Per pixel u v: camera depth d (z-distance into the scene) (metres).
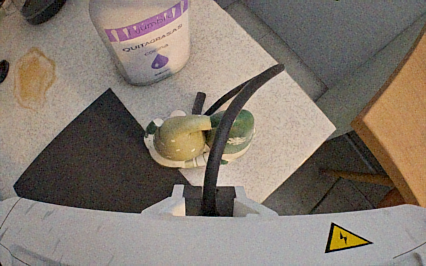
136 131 0.353
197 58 0.380
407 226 0.094
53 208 0.102
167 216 0.108
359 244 0.088
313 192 1.274
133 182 0.343
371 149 0.393
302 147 0.372
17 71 0.354
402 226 0.095
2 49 0.357
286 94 0.382
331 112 0.655
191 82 0.373
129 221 0.101
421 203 0.354
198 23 0.389
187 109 0.367
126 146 0.349
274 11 1.269
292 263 0.082
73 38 0.370
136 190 0.341
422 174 0.362
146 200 0.340
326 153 1.310
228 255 0.086
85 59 0.366
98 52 0.370
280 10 1.228
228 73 0.380
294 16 1.183
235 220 0.106
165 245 0.089
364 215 0.107
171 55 0.315
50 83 0.356
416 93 0.384
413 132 0.371
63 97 0.355
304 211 1.256
